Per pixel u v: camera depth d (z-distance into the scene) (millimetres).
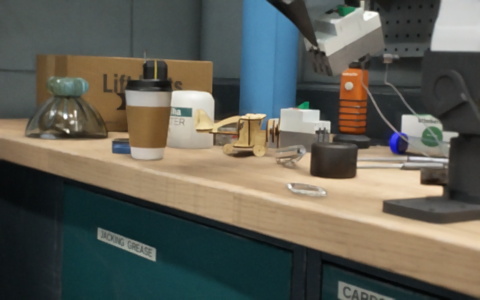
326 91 1670
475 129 725
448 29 752
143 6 1950
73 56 1461
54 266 1298
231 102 1931
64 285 1270
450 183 762
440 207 715
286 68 1583
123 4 1916
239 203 839
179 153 1179
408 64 1522
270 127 1304
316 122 1253
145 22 1958
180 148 1251
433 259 642
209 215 883
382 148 1375
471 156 740
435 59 761
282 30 1569
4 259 1459
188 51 2044
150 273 1064
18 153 1294
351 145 965
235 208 845
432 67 764
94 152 1151
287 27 1574
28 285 1379
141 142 1070
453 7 753
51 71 1539
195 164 1052
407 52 1490
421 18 1462
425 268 648
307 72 1743
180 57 2030
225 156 1161
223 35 1980
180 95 1247
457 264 624
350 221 712
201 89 1597
